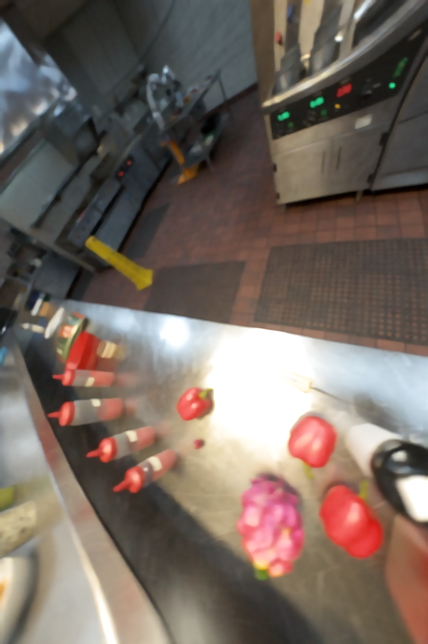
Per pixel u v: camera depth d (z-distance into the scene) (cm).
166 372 52.2
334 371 31.4
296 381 32.7
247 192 204.1
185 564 31.1
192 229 234.9
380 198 119.7
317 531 24.2
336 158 101.6
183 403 37.5
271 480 30.1
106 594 17.1
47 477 30.4
